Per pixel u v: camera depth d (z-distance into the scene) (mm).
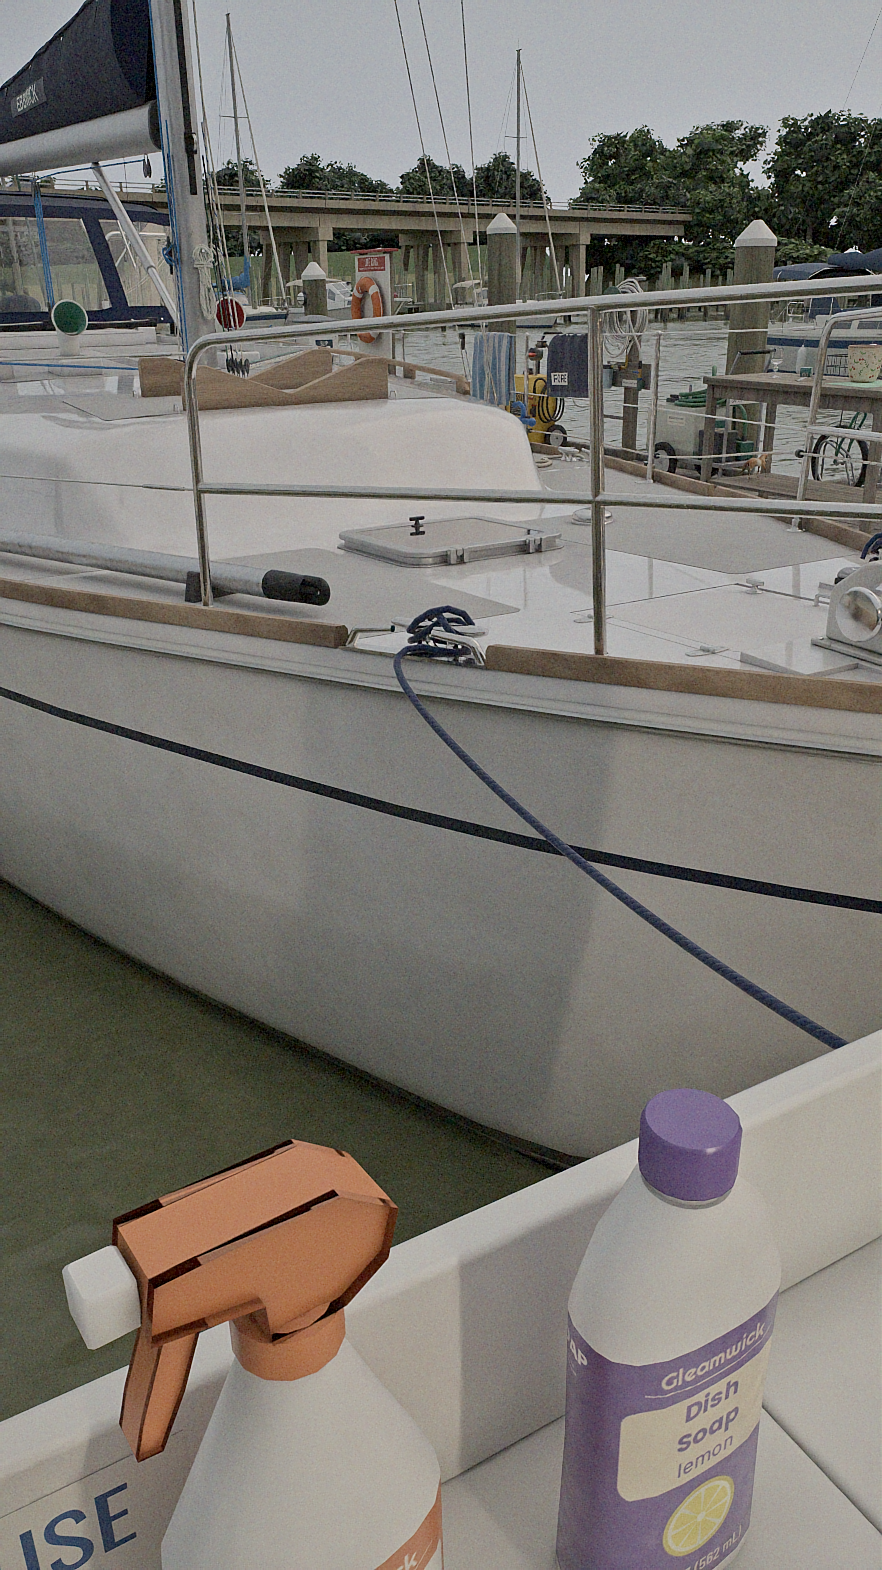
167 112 4720
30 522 3971
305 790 2637
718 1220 389
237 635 2605
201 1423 419
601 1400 406
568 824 2275
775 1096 551
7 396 4801
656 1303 389
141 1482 414
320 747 2560
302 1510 324
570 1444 434
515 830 2346
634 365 9439
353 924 2734
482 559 3341
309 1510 325
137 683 2860
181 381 4187
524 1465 518
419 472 4334
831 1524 491
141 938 3500
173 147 4760
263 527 3965
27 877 3888
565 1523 450
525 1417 521
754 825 2086
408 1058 2949
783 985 2275
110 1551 417
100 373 5474
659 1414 406
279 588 2736
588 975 2441
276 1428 319
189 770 2859
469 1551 483
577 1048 2578
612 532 3715
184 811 2938
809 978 2243
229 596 2978
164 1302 285
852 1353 569
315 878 2741
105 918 3595
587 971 2436
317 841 2680
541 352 10156
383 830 2541
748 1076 2491
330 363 4960
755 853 2118
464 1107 2959
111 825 3175
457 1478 512
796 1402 545
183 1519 337
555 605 2732
